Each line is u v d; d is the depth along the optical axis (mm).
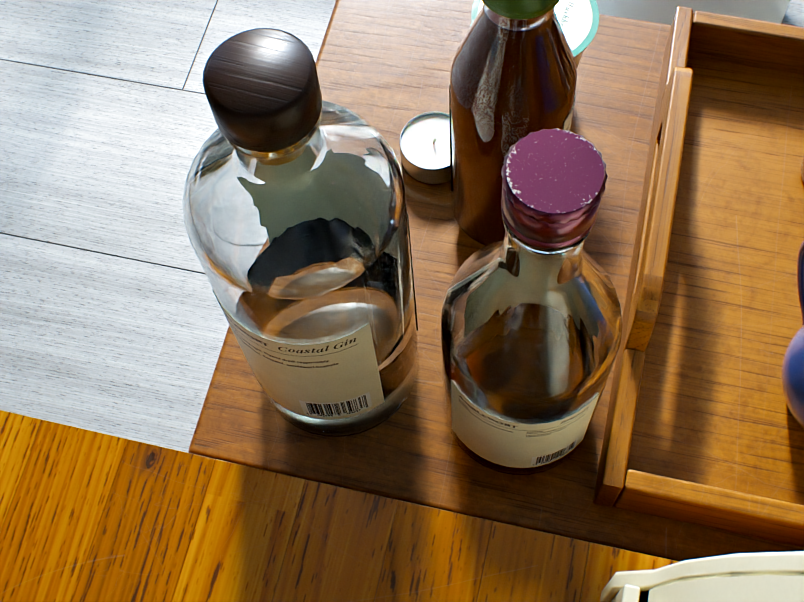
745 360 530
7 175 1629
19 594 455
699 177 577
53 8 1768
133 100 1679
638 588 378
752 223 563
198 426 537
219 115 323
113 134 1653
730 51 600
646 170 583
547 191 327
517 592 447
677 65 568
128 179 1616
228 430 535
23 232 1583
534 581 448
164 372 1476
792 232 560
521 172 331
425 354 549
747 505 470
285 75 322
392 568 453
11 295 1539
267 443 532
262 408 540
